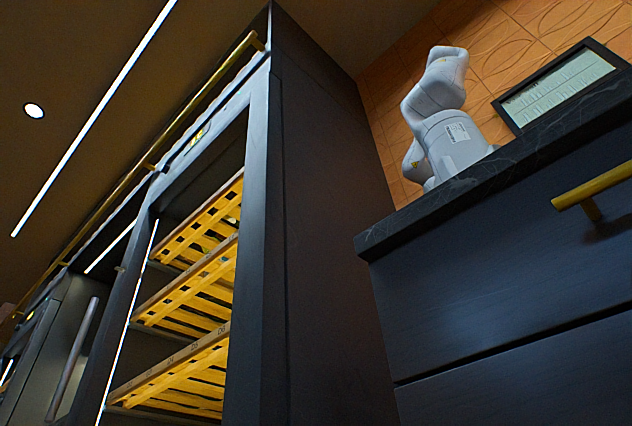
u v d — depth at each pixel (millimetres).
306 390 560
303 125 1109
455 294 368
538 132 363
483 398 308
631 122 325
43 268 3091
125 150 2270
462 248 386
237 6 1714
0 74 1893
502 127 1151
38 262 3030
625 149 318
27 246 2878
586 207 297
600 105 331
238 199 1157
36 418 1725
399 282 423
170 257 1355
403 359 376
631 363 253
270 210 749
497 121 1176
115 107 2057
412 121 673
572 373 273
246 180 872
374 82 1826
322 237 837
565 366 278
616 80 331
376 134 1611
